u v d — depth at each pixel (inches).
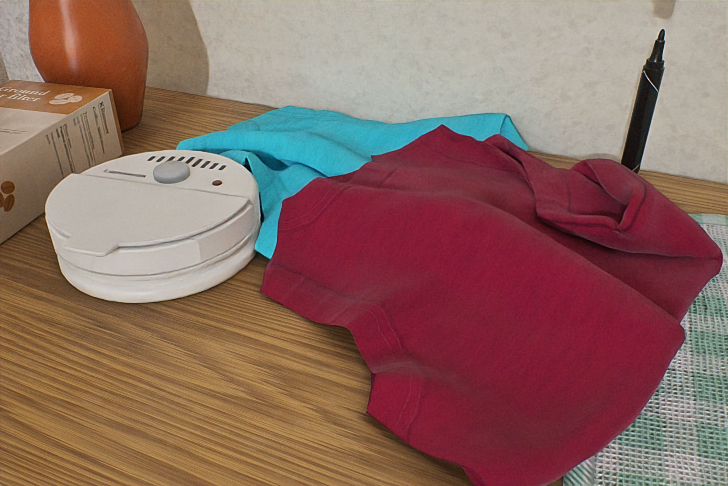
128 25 19.27
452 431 10.12
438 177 15.62
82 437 10.59
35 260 14.86
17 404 11.20
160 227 13.16
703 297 13.54
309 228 14.56
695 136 18.24
